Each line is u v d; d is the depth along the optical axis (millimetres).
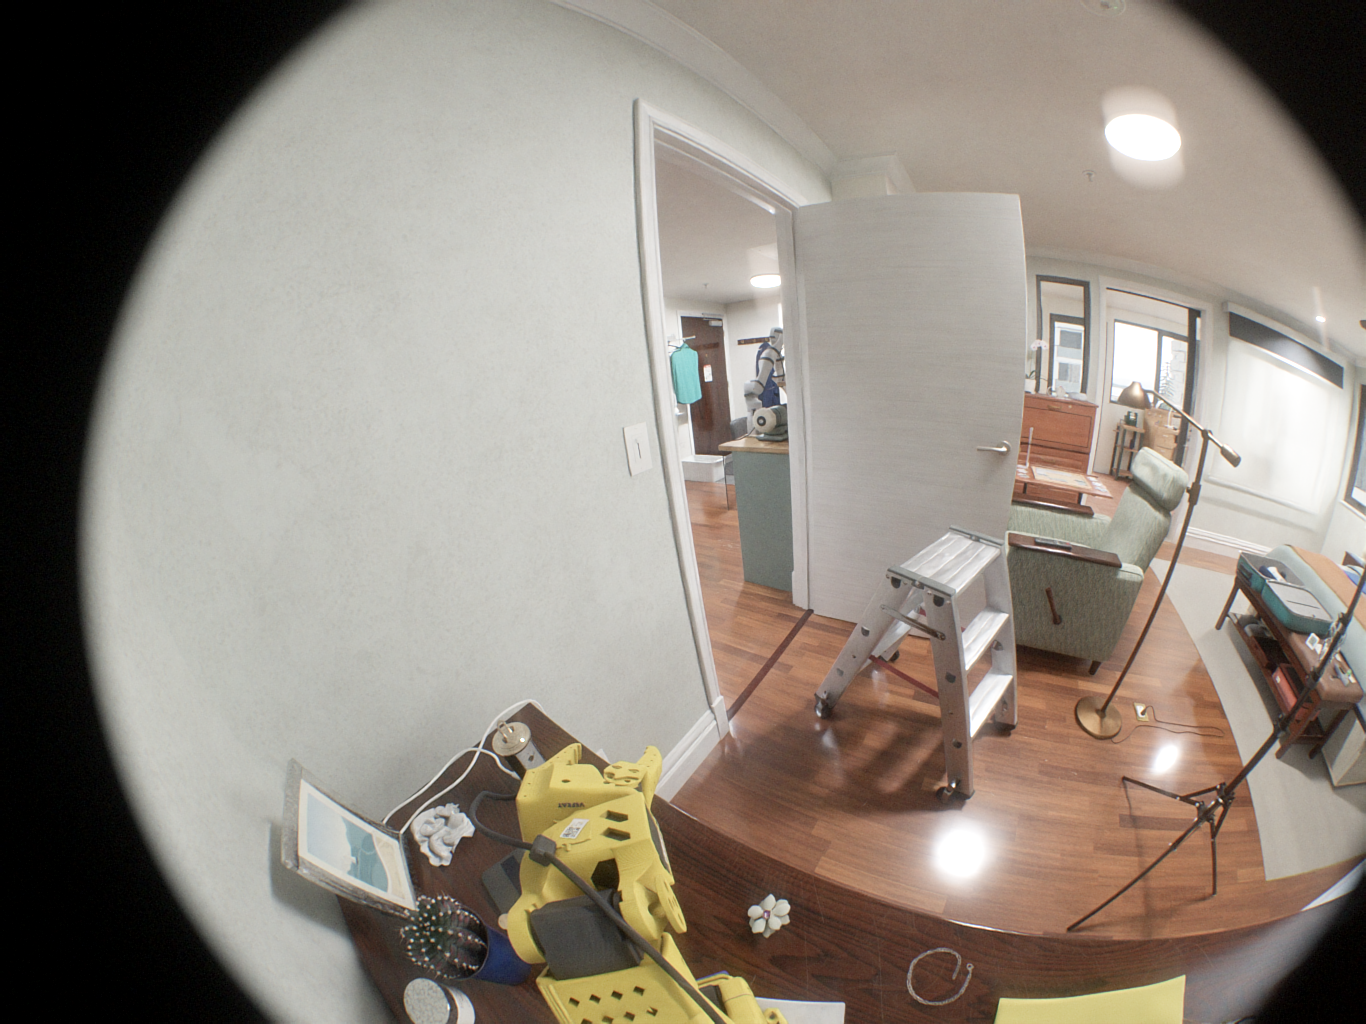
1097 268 1966
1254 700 880
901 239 1171
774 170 1089
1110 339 3619
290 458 274
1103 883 630
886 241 1200
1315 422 985
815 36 498
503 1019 133
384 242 294
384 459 412
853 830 1053
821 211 1241
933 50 479
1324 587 615
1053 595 1422
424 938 126
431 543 506
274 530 264
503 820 360
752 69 674
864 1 319
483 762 438
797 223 1342
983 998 160
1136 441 3958
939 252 1133
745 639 2009
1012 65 431
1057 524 1819
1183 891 435
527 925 79
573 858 114
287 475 273
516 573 663
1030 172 1107
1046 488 2690
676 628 1133
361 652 401
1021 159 1016
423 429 460
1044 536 1836
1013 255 1007
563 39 295
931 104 789
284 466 267
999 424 1322
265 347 192
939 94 713
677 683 1176
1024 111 656
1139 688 1280
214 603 170
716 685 1365
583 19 282
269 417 229
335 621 361
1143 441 3802
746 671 1795
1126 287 1892
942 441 1463
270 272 151
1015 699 1235
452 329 455
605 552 858
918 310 1279
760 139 967
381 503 419
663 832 373
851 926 263
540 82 338
